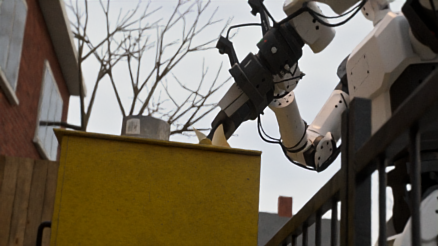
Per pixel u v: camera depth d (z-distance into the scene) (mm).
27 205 4357
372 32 1641
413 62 1554
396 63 1549
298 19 1388
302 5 1362
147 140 1278
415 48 1555
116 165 1272
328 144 1748
